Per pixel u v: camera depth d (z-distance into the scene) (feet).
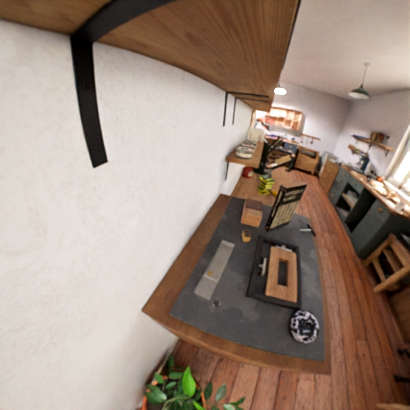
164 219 1.066
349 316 2.894
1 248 0.190
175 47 0.382
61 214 0.367
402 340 1.724
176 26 0.246
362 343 2.114
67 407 0.290
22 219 0.244
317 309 0.931
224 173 2.535
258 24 0.213
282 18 0.172
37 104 0.205
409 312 1.886
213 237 1.672
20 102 0.167
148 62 0.469
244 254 1.485
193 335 0.872
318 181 12.195
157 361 1.810
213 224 1.937
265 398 1.643
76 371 0.390
